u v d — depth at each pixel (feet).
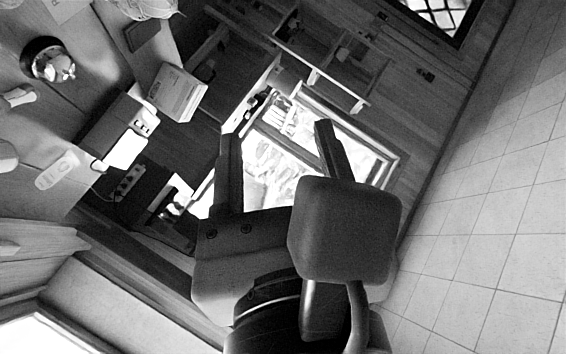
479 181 6.667
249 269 0.361
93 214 5.032
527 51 8.196
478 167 7.020
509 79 8.169
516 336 3.954
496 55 9.893
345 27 8.237
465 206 6.586
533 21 8.946
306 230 0.183
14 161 1.705
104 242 2.623
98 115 2.338
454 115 9.603
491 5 11.028
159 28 2.394
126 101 2.379
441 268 6.084
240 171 0.544
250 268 0.361
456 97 9.782
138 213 5.002
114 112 2.356
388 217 0.186
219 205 0.461
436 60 9.990
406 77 9.620
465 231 6.099
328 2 9.768
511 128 6.772
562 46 6.881
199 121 8.098
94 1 1.780
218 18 7.466
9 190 2.053
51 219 2.682
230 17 8.167
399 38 9.934
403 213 8.512
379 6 10.100
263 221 0.409
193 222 5.321
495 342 4.161
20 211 2.270
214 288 0.349
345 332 0.281
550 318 3.714
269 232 0.397
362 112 9.041
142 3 1.685
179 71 2.798
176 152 7.800
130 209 5.021
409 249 7.604
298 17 9.431
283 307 0.305
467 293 5.107
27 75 1.670
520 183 5.521
